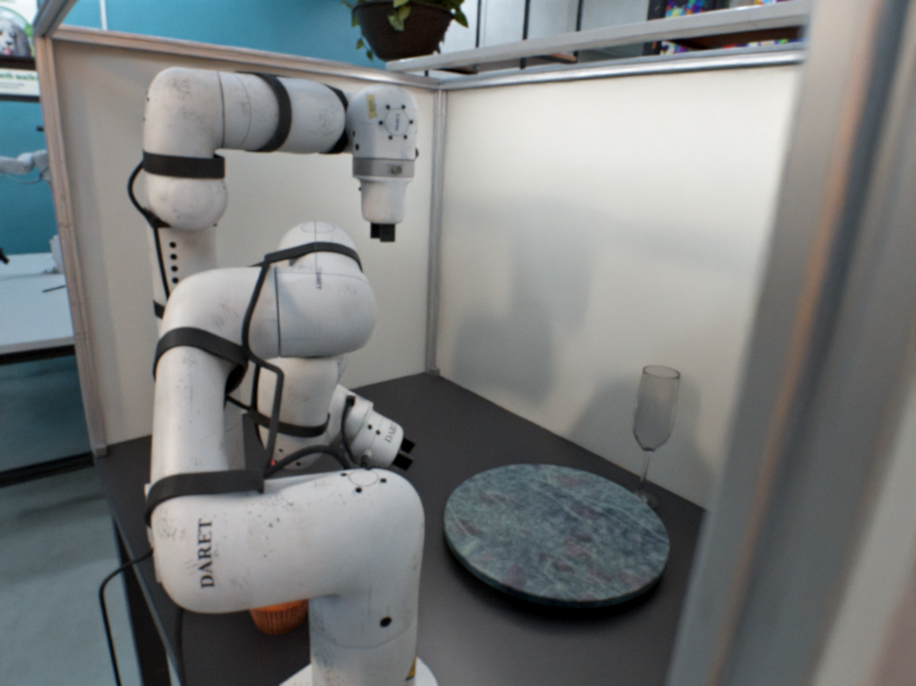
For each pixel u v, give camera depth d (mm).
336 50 4895
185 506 344
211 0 4202
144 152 572
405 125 673
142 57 851
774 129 716
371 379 1286
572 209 986
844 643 74
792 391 75
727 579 86
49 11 601
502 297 1155
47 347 1948
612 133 901
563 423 1078
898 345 64
